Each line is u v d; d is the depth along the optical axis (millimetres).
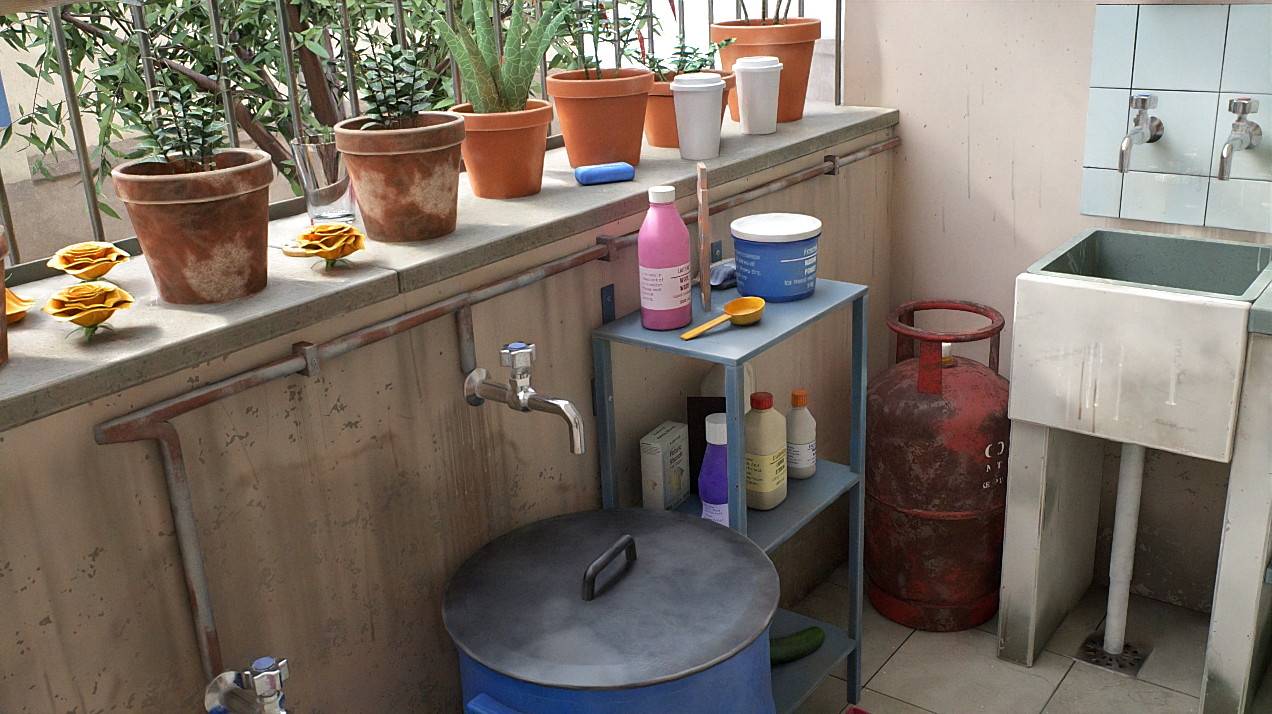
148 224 1287
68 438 1148
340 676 1488
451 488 1594
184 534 1248
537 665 1355
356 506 1462
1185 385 1901
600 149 1955
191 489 1269
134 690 1253
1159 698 2154
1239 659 2001
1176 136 2171
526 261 1639
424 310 1475
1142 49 2162
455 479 1597
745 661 1422
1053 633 2342
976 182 2430
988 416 2220
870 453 2338
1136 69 2178
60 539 1159
